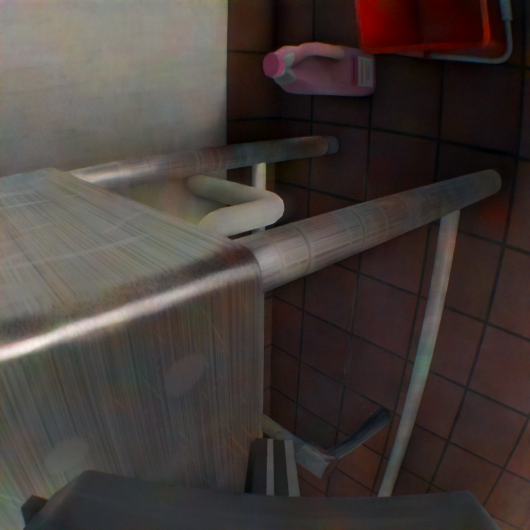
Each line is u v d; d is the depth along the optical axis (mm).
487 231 717
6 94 587
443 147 739
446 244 550
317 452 382
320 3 832
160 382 228
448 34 650
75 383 188
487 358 773
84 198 372
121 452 220
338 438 1166
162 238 273
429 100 730
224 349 258
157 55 765
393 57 755
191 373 243
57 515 66
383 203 398
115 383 206
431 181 779
